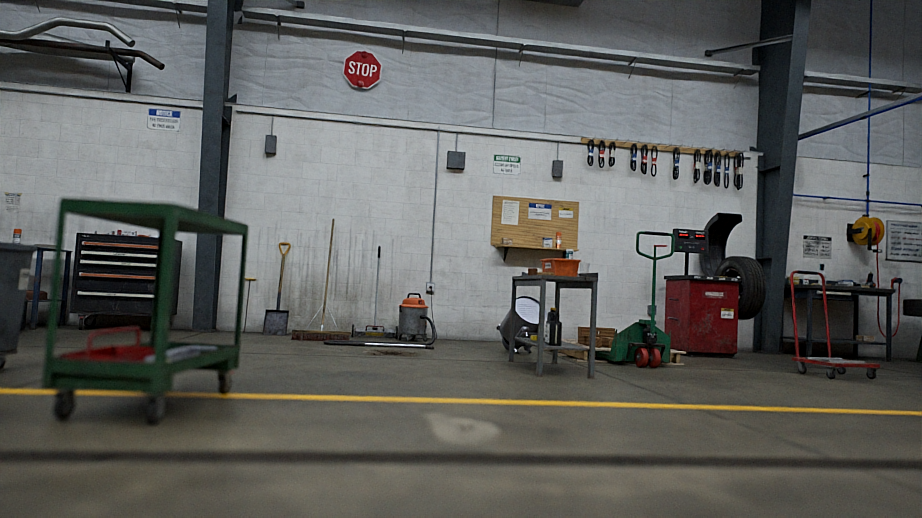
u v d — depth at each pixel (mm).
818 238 8065
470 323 7294
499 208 7406
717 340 6655
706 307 6654
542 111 7717
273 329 6636
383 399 3181
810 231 8056
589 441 2499
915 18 8638
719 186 7887
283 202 7027
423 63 7526
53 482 1706
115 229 6734
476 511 1639
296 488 1749
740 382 4664
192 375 3649
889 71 8544
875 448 2666
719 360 6379
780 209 7536
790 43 7619
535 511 1663
